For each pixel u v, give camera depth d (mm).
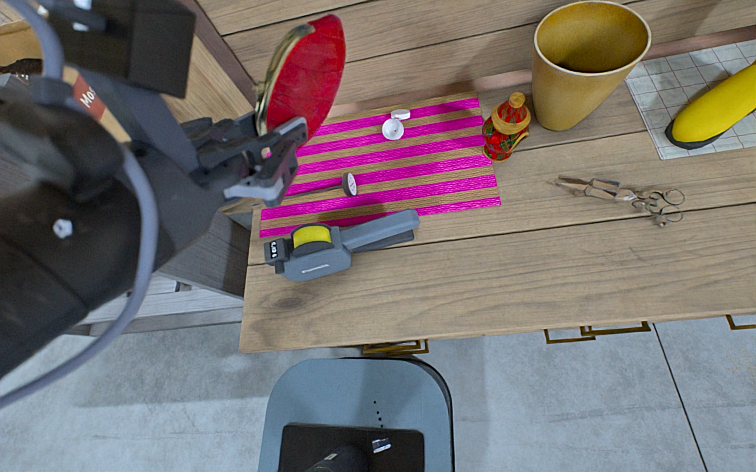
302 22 515
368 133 660
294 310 555
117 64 155
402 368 808
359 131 666
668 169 527
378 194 604
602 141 565
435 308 514
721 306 445
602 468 901
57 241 154
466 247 541
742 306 441
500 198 561
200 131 254
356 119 679
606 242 503
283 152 245
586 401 963
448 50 578
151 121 189
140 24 152
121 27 152
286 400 831
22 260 146
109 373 1278
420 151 621
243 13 496
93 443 1188
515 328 483
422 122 645
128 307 177
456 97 653
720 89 495
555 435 947
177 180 197
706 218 490
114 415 1212
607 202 525
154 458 1129
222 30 518
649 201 514
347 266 551
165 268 636
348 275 561
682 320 901
